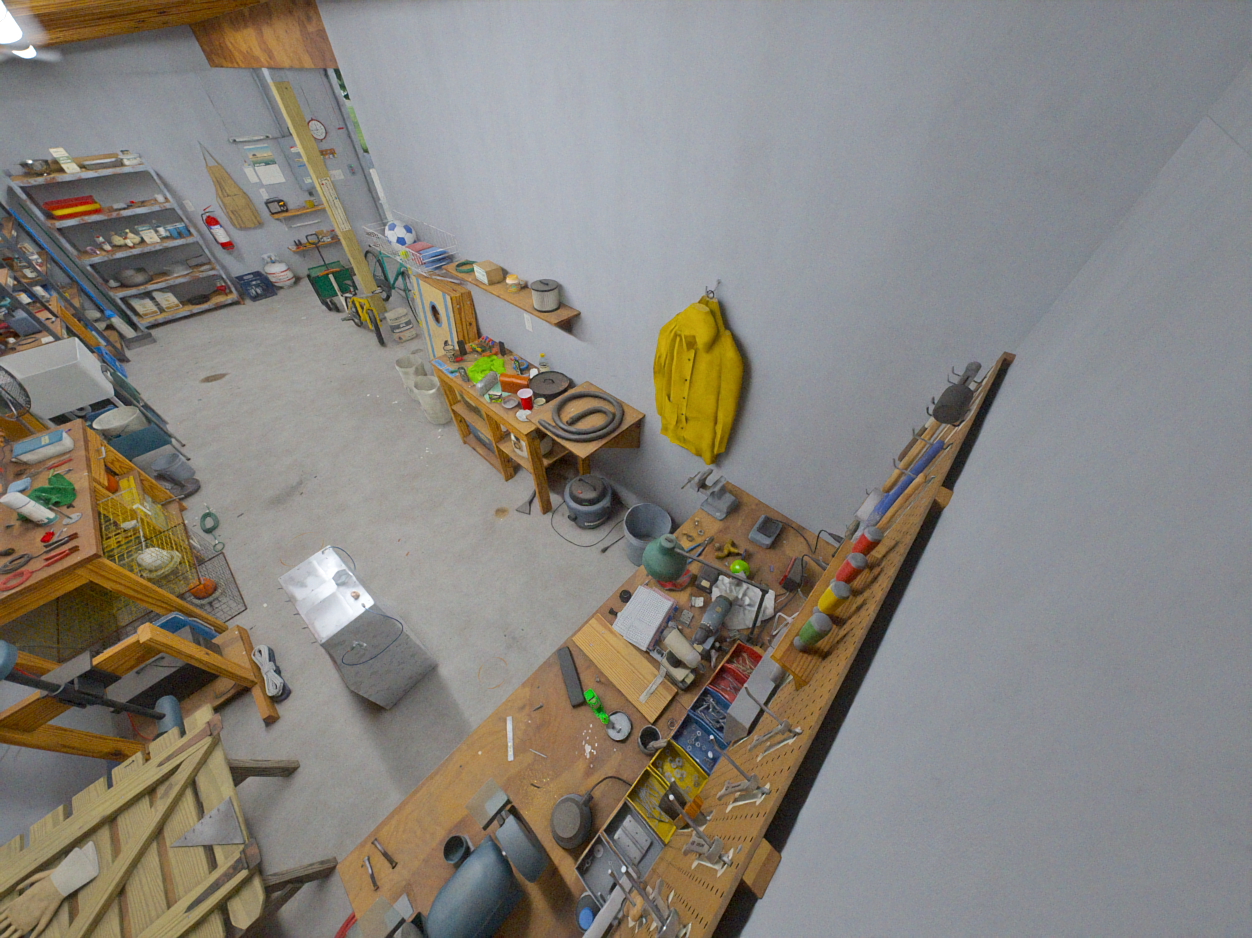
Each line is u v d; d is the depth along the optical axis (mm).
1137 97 724
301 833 1782
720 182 1330
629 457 2669
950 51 849
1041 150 834
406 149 2585
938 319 1113
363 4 2118
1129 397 313
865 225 1117
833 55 979
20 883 1236
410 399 4041
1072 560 249
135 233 4874
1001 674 242
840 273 1224
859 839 267
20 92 3893
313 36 2656
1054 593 244
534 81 1628
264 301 5686
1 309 3514
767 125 1153
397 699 2147
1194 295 317
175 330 5102
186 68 4535
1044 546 290
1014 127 843
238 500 3132
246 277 5820
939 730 264
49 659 2001
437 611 2503
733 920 368
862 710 414
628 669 1420
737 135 1220
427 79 2080
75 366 3003
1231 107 559
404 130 2485
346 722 2085
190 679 2027
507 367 2893
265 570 2704
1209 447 201
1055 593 243
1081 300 684
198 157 4932
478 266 2443
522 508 3037
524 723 1322
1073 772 159
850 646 507
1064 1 724
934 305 1103
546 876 1072
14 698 1736
